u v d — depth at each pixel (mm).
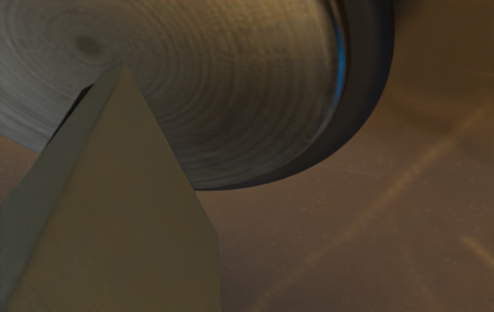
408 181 260
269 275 304
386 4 179
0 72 203
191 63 187
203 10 178
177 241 70
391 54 187
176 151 208
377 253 283
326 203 274
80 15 185
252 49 183
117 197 60
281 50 182
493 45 222
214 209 288
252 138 200
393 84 238
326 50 181
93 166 59
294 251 292
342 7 178
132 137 71
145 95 196
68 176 53
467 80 231
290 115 193
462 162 250
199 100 194
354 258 287
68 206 51
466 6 217
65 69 197
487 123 239
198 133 202
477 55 225
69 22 187
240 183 220
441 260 278
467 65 228
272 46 181
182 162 211
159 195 71
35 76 201
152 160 74
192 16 180
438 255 277
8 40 195
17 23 191
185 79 191
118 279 53
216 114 196
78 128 64
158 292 59
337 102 191
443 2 218
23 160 294
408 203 265
